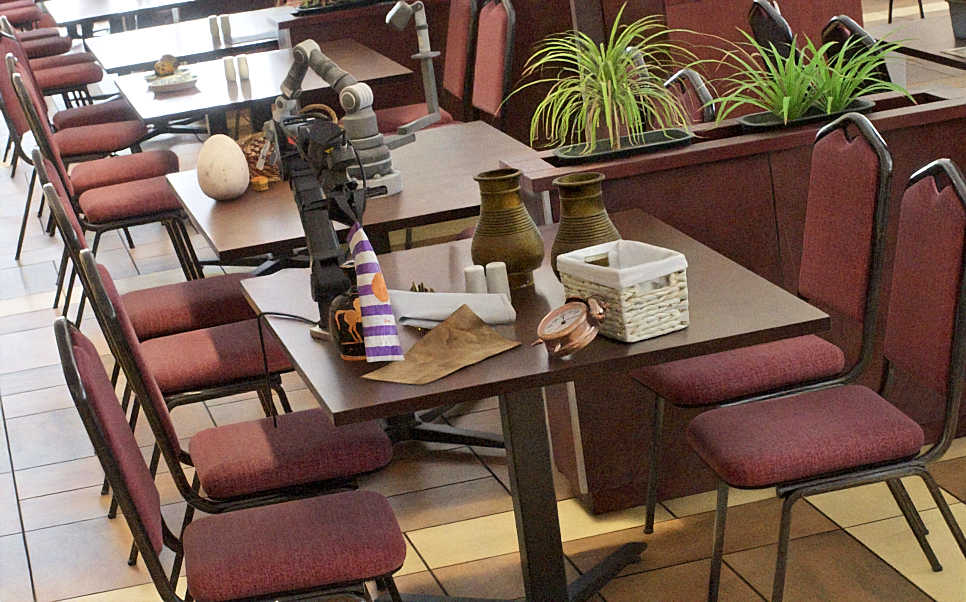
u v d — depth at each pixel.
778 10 8.836
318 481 5.129
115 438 4.409
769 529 5.662
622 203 5.759
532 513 5.099
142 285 9.244
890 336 5.018
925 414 6.048
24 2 16.450
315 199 4.917
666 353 4.474
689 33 8.808
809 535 5.585
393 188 6.288
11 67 8.937
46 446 7.207
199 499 5.073
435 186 6.323
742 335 4.501
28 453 7.158
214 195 6.513
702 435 4.905
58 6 12.775
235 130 12.333
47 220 10.878
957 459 5.958
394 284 5.283
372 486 6.404
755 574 5.388
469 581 5.600
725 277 4.939
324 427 5.267
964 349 4.710
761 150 5.780
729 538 5.640
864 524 5.602
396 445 6.739
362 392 4.459
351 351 4.682
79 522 6.432
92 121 10.568
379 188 4.648
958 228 4.696
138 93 8.910
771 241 5.863
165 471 6.791
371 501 4.738
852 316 5.401
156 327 6.604
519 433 5.058
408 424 6.681
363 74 8.564
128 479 4.418
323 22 9.625
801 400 4.982
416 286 5.235
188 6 13.355
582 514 5.954
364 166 6.264
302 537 4.564
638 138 5.681
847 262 5.422
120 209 8.388
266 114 8.957
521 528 5.120
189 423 7.246
